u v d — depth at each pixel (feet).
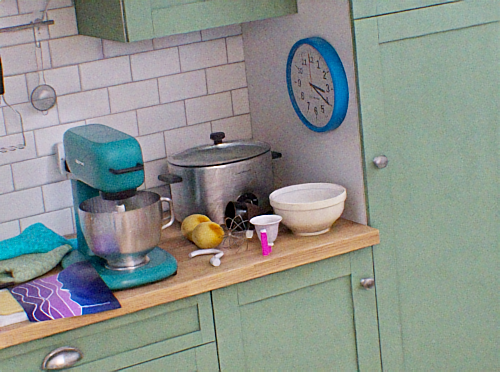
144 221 10.501
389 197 11.647
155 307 10.665
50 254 11.217
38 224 11.668
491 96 12.067
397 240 11.801
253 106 12.932
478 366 12.523
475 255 12.281
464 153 12.019
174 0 11.280
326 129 11.659
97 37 11.638
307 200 11.881
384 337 11.874
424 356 12.174
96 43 12.084
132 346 10.648
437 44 11.668
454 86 11.837
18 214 11.979
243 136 13.012
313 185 11.870
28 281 11.030
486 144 12.130
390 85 11.488
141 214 10.475
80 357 10.342
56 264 11.198
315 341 11.535
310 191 11.872
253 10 11.647
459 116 11.921
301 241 11.362
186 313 10.847
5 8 11.608
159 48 12.412
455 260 12.171
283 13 11.802
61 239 11.488
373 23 11.263
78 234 11.280
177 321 10.817
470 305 12.350
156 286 10.578
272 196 11.660
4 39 11.648
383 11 11.295
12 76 11.745
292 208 11.301
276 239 11.490
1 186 11.855
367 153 11.453
